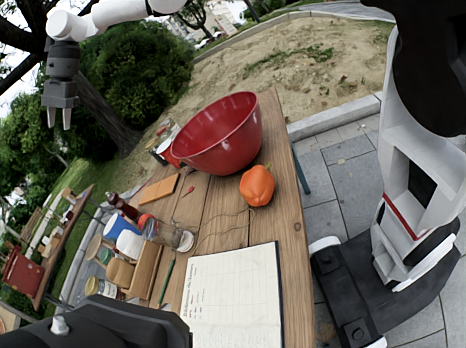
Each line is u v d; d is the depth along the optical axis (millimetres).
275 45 2994
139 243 457
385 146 226
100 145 3940
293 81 2076
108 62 3384
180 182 691
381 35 1806
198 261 401
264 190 390
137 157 3293
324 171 1311
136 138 3768
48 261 986
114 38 3448
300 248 320
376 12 3536
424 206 239
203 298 330
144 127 4150
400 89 152
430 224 166
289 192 417
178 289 382
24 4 1088
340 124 1497
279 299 271
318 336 660
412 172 238
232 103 610
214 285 341
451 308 363
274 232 370
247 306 283
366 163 1153
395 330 483
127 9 274
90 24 304
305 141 1618
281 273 306
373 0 101
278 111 675
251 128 445
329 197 1158
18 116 10907
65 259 2515
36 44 1539
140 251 451
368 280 607
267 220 398
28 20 1383
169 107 3853
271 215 402
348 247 751
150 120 4046
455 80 75
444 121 109
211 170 494
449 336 285
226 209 482
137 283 390
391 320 444
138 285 390
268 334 233
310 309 239
